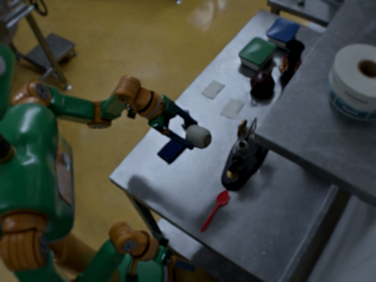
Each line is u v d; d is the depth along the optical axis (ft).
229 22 9.127
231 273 5.037
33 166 1.981
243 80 4.271
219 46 8.641
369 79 1.708
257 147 3.606
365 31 2.207
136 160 3.776
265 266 3.070
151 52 8.714
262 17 4.907
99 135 7.454
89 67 8.622
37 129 2.138
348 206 3.079
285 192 3.444
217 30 8.980
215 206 3.426
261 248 3.163
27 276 1.861
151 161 3.755
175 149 3.755
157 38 8.989
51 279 1.997
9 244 1.768
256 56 4.235
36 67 8.836
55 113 2.620
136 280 2.420
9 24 5.905
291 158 1.803
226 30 8.956
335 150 1.738
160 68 8.379
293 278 4.416
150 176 3.659
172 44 8.812
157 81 8.156
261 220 3.310
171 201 3.490
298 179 3.508
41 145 2.115
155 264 5.318
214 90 4.210
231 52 4.551
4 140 1.949
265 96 4.112
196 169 3.663
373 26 2.232
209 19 9.254
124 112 7.736
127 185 3.622
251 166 3.578
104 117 2.933
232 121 3.954
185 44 8.774
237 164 3.316
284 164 3.612
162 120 2.702
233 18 9.209
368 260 1.358
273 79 4.080
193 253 5.247
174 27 9.179
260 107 4.030
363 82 1.700
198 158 3.731
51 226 2.141
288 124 1.845
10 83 1.549
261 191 3.472
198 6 9.613
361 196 1.655
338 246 2.363
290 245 3.153
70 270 3.707
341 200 4.078
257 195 3.452
